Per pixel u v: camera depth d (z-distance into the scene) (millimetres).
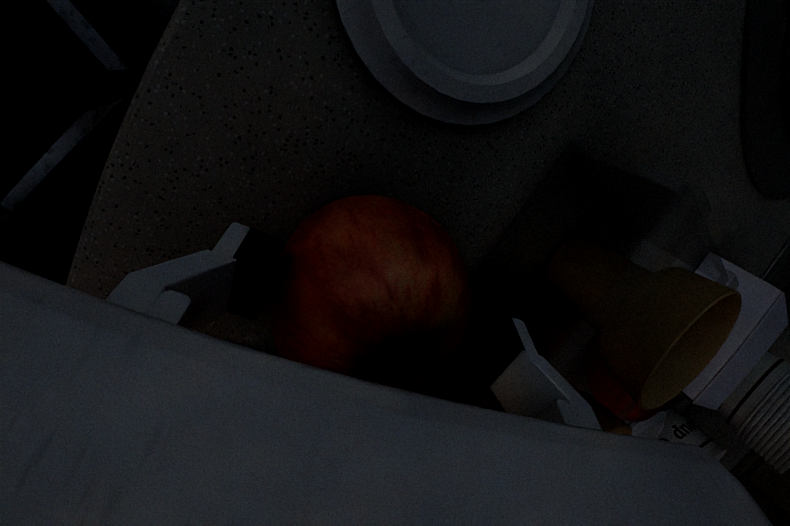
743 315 225
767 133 212
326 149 121
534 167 156
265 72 103
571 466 62
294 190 124
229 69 99
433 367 107
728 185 227
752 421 289
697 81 168
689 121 180
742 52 170
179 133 102
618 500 59
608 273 153
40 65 653
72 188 801
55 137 734
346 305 86
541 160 156
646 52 147
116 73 556
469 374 110
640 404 129
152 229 112
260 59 101
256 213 123
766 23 162
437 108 121
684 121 178
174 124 100
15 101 286
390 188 137
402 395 61
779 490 356
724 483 74
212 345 53
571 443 67
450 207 150
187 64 94
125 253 112
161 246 116
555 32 119
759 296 220
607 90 150
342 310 86
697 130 186
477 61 117
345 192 131
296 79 107
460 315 99
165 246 116
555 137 152
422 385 109
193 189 111
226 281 83
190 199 113
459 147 139
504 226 166
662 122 172
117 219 106
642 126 168
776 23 165
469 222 158
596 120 156
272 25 97
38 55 643
